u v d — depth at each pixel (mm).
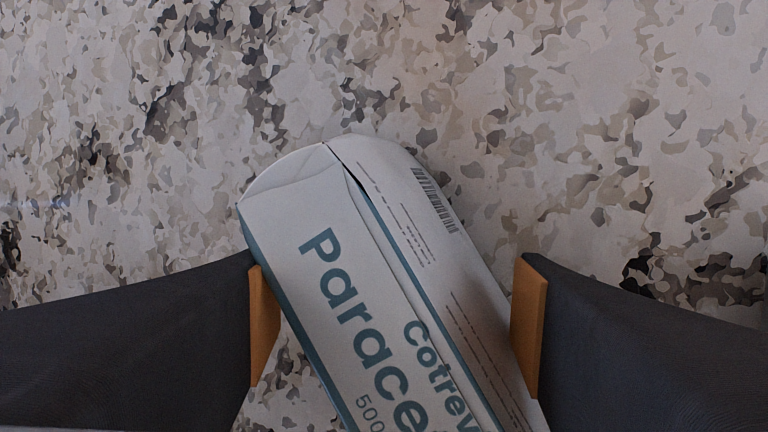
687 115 117
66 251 174
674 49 116
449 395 88
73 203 172
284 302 96
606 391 65
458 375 88
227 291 82
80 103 168
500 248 131
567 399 79
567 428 79
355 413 93
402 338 90
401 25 135
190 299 72
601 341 68
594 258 124
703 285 118
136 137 162
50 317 62
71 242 173
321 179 92
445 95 133
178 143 158
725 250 116
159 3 157
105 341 56
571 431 77
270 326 106
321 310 94
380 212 91
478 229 132
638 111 119
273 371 153
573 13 122
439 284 96
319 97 143
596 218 124
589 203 124
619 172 122
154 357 58
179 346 64
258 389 155
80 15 166
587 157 123
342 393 94
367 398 92
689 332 64
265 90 148
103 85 165
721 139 115
